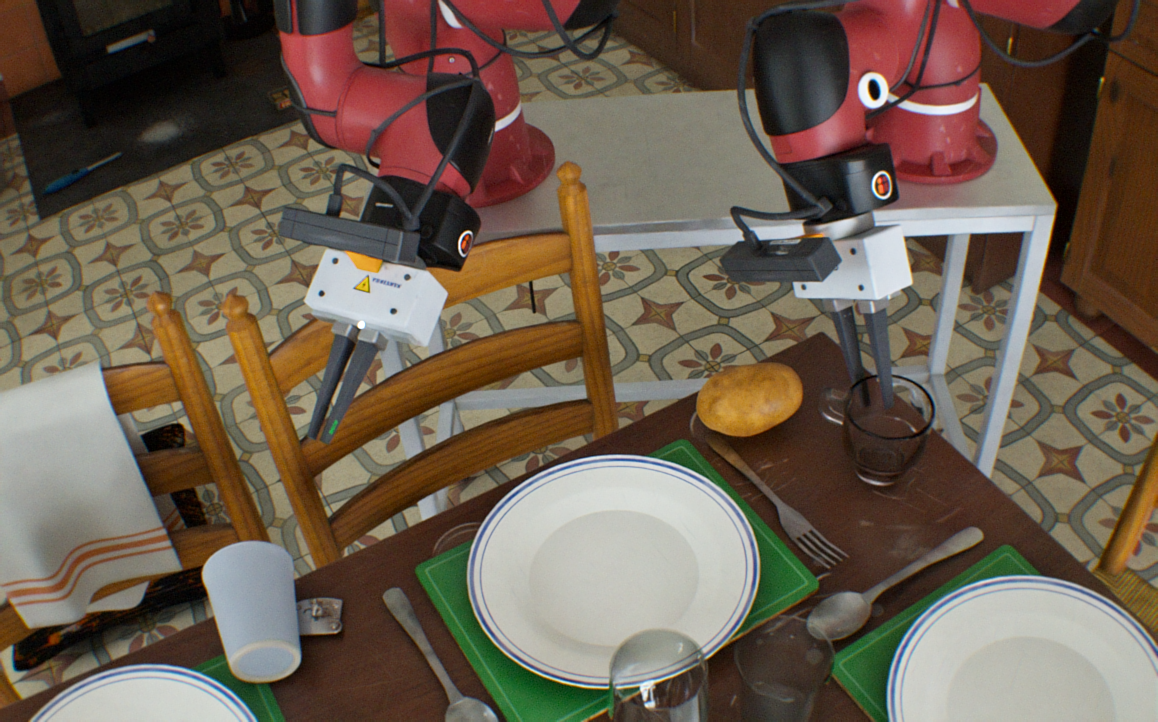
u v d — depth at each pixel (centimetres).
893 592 94.0
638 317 241.2
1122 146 195.5
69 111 340.1
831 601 93.2
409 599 98.1
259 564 92.8
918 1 99.3
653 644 90.6
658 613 93.6
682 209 138.0
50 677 182.3
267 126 316.6
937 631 87.7
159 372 112.1
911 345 227.7
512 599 94.7
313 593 99.2
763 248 97.0
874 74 96.1
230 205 288.1
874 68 97.1
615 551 99.0
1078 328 227.0
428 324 99.9
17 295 268.1
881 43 97.7
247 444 222.4
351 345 100.5
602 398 135.7
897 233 95.9
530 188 143.3
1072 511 191.4
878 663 88.2
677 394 195.8
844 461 105.7
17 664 177.1
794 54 92.4
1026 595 89.1
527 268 123.0
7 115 345.7
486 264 120.3
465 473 134.2
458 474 133.6
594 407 136.8
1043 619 87.7
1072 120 220.0
